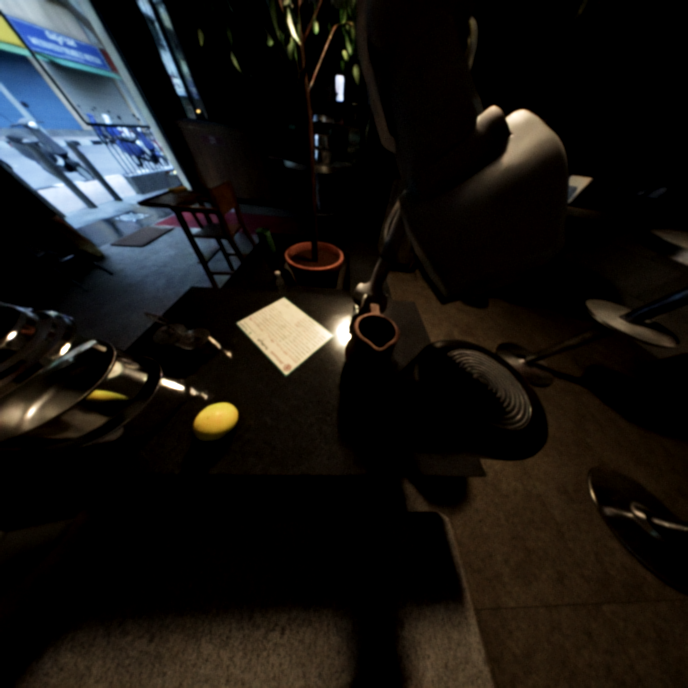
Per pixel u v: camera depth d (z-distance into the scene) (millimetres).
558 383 1323
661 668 590
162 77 2601
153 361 361
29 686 301
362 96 6049
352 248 1605
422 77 114
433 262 114
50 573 608
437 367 155
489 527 778
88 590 365
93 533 414
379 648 350
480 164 104
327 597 384
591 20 2076
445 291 118
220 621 355
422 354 171
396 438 240
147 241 2177
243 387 401
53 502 716
